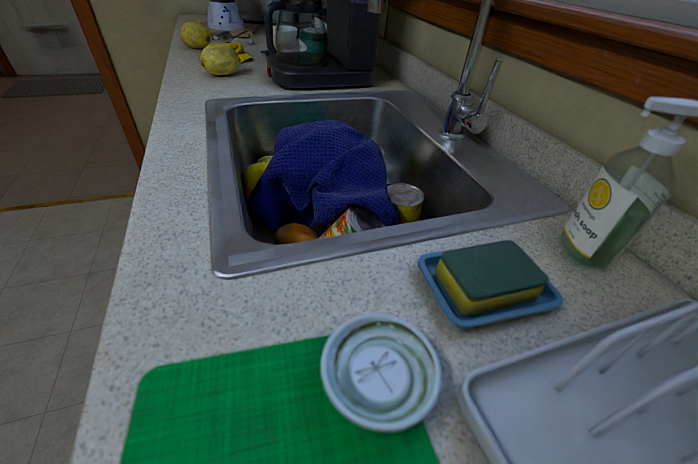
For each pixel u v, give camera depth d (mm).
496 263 344
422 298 347
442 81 740
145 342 289
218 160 524
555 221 469
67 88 3034
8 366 1141
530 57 529
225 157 533
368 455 235
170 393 257
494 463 228
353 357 281
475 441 248
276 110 743
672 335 328
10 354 1173
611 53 419
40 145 2259
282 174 593
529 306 330
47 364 1156
